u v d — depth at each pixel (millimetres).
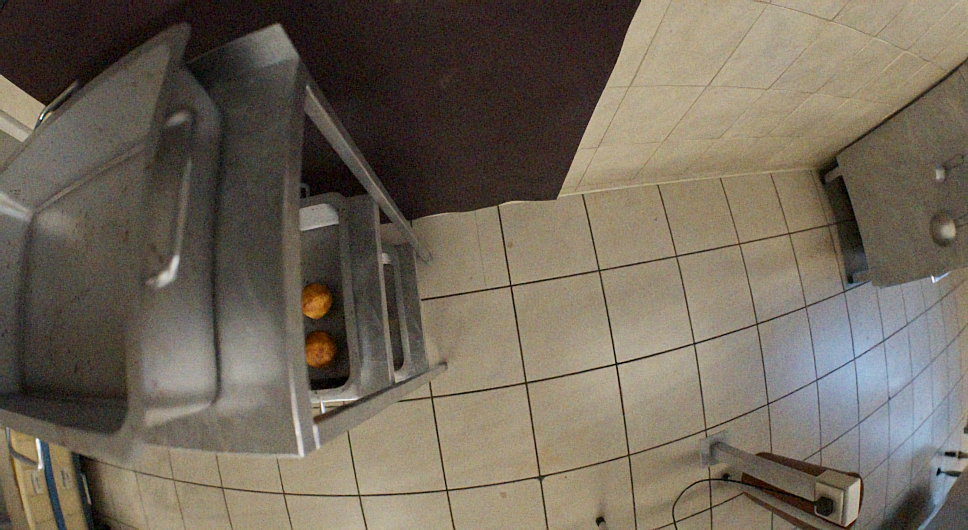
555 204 1205
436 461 1028
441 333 1116
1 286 207
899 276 826
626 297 1134
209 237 251
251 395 233
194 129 178
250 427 227
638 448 1025
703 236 1177
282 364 239
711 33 510
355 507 988
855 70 560
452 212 1191
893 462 914
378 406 416
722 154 1036
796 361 1066
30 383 220
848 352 1060
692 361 1083
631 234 1180
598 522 948
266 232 261
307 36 415
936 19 302
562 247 1173
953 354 1000
